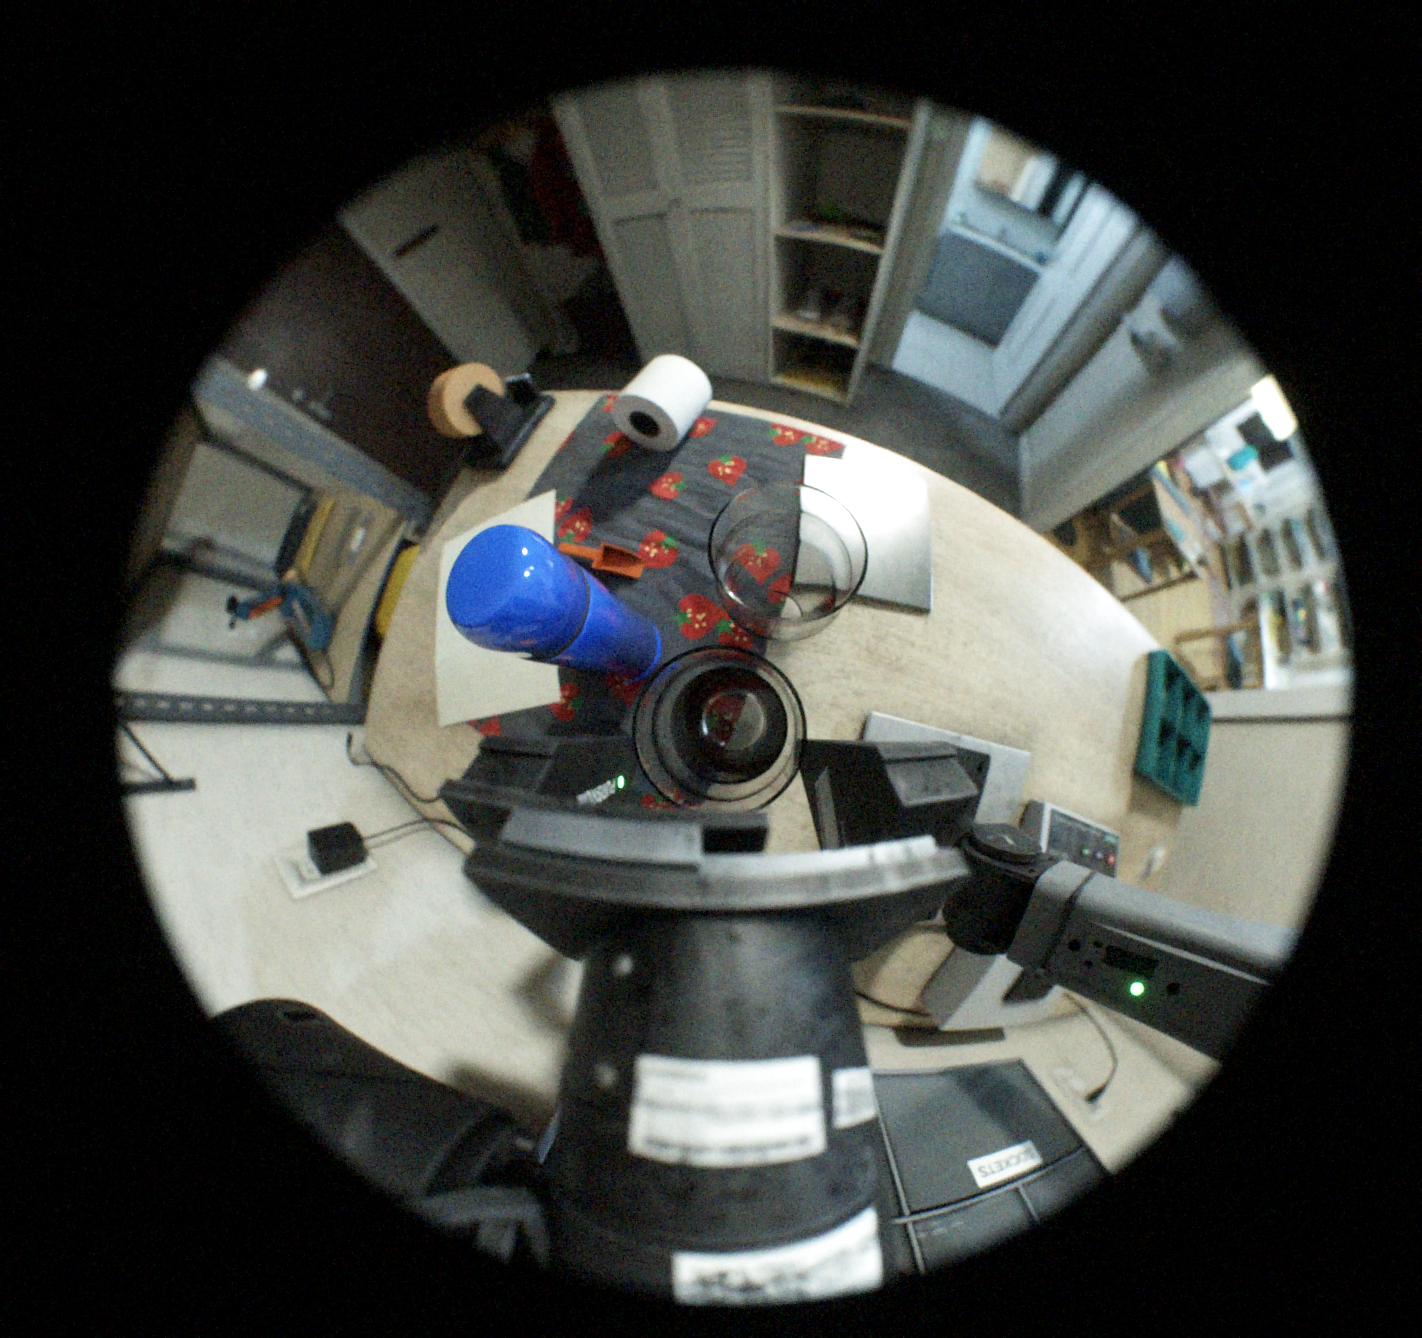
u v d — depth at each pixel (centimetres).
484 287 74.1
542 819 5.4
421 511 38.4
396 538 36.4
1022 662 28.4
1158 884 23.9
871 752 8.3
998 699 28.3
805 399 129.5
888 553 29.5
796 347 129.2
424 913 19.8
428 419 110.3
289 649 35.8
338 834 16.8
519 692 31.7
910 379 127.5
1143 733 24.8
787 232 45.5
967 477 120.8
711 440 32.6
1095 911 7.4
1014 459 119.7
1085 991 5.8
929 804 6.6
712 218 43.6
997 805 26.2
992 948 11.8
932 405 125.2
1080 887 8.8
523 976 20.4
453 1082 7.0
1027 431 110.8
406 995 10.9
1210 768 20.5
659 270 70.4
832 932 5.1
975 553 29.6
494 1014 14.8
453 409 22.9
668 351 120.1
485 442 33.5
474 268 57.8
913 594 29.1
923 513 29.6
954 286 94.7
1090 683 27.2
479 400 24.9
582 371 143.2
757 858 5.7
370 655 67.5
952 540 29.9
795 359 128.2
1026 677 28.2
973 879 14.8
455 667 32.7
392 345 57.4
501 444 32.4
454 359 97.8
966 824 21.3
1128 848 24.2
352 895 14.8
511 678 31.9
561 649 16.1
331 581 38.4
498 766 6.9
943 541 30.0
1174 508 54.0
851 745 9.8
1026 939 10.1
